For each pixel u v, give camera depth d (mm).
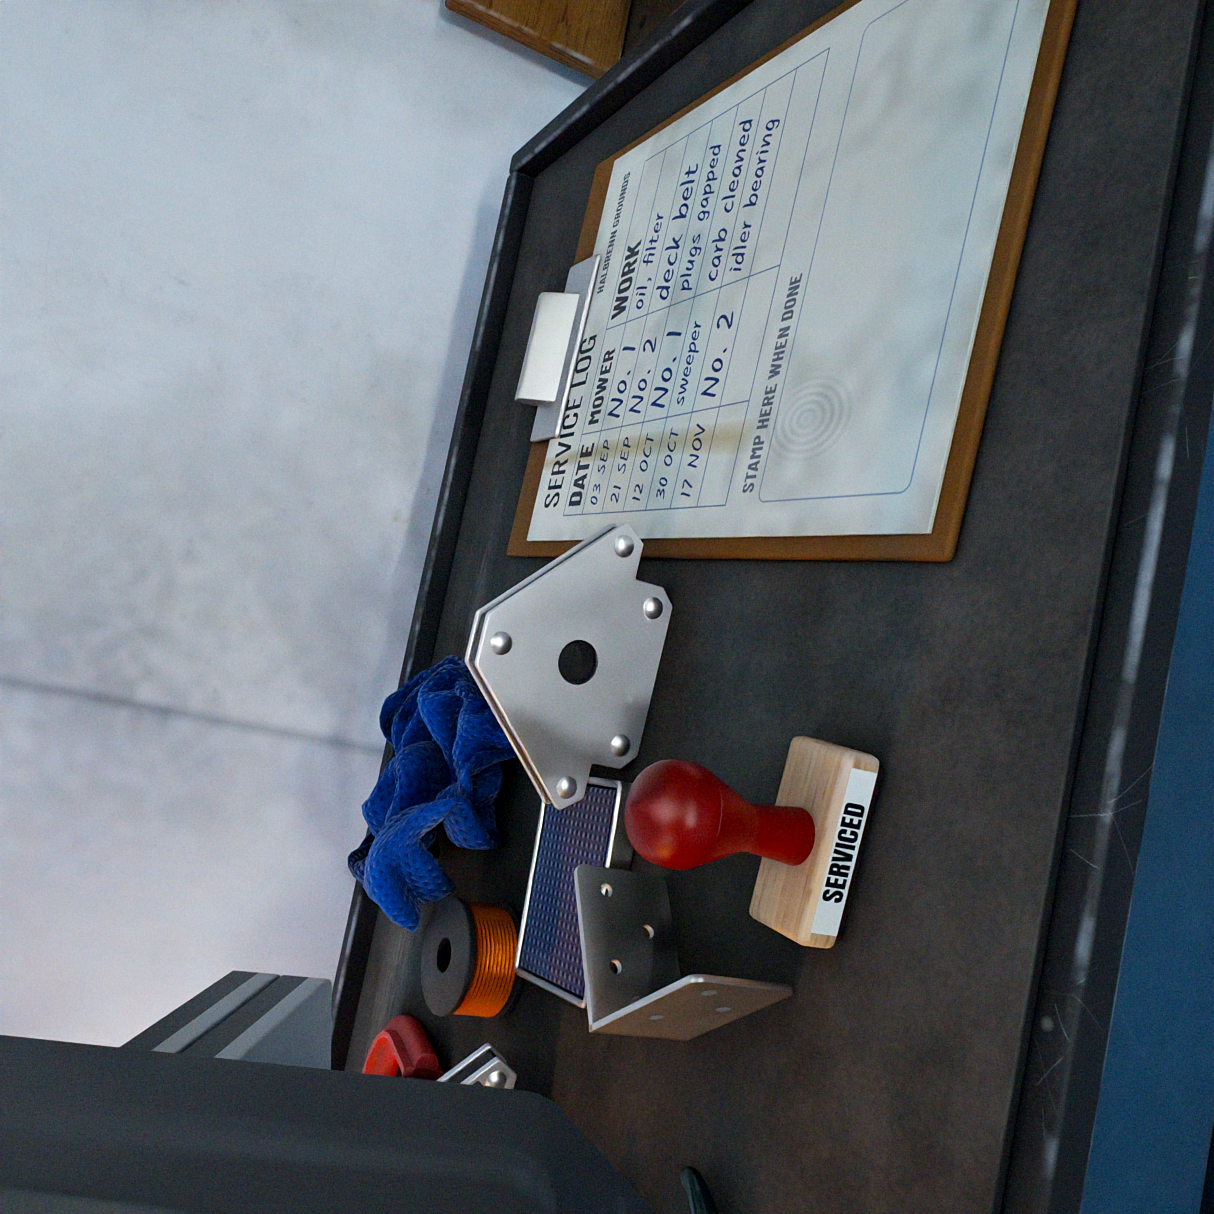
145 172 681
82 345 668
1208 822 294
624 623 448
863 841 332
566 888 462
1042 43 334
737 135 482
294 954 727
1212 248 282
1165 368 282
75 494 668
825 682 364
